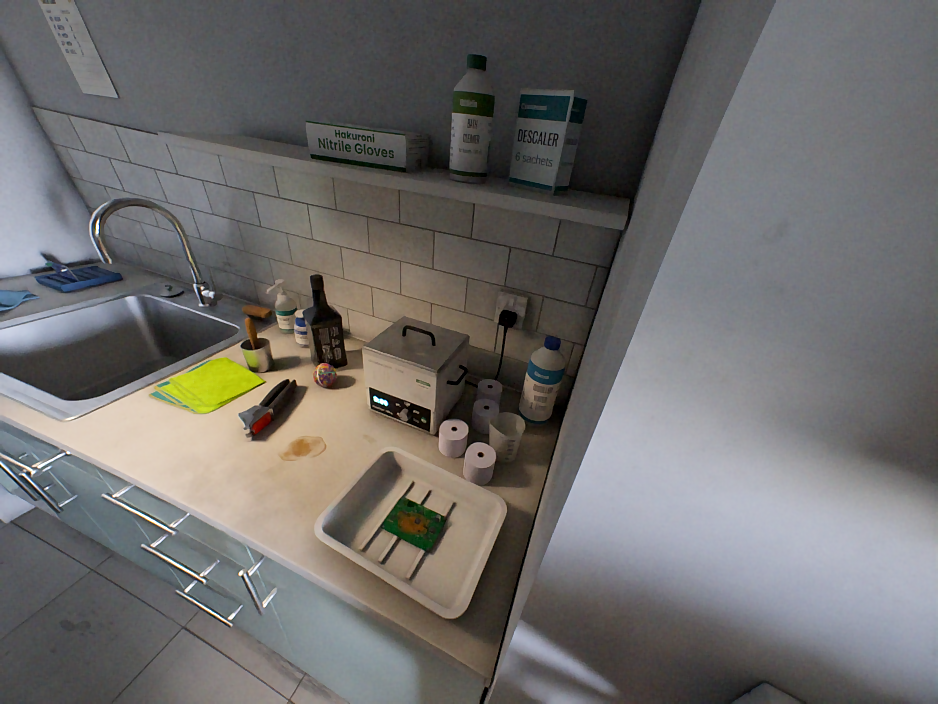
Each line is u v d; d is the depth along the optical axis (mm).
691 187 128
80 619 1221
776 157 114
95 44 1002
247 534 606
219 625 1219
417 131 775
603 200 628
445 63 694
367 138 664
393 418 847
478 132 599
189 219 1192
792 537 177
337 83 794
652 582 232
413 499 685
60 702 1072
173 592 1288
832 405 142
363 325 1117
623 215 524
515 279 845
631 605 252
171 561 820
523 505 700
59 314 1109
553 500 346
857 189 111
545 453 818
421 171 721
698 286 139
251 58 845
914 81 99
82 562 1354
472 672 494
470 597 517
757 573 196
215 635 1198
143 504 831
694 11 542
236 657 1158
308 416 845
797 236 121
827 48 101
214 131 988
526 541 639
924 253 113
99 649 1164
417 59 709
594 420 208
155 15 891
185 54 909
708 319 144
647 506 203
